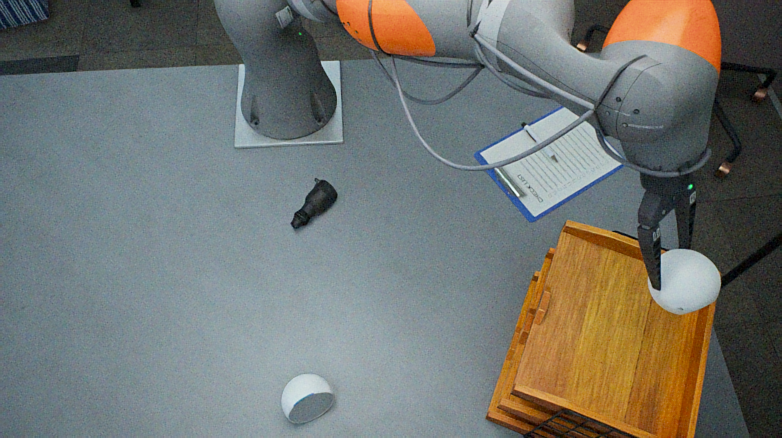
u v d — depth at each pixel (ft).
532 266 4.291
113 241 4.253
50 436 3.603
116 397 3.734
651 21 2.046
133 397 3.739
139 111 4.818
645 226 2.515
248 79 4.414
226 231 4.328
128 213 4.366
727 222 7.310
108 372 3.807
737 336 6.598
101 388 3.756
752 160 7.787
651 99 1.993
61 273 4.119
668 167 2.295
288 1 3.317
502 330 4.052
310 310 4.066
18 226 4.279
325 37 8.524
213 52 8.306
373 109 4.919
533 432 3.477
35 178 4.478
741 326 6.657
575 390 3.094
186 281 4.130
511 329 4.058
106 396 3.734
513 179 4.604
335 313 4.063
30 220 4.306
